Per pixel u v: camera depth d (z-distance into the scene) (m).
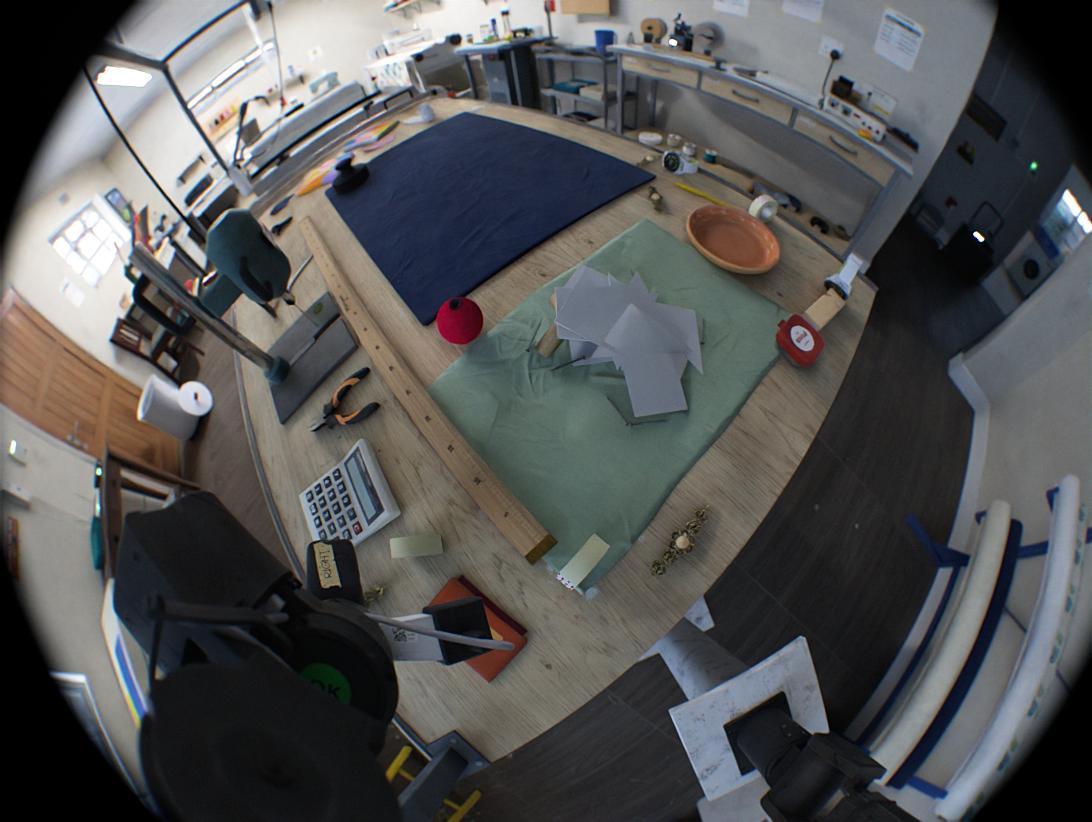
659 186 0.540
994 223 1.010
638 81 1.614
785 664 0.242
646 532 0.318
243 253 0.247
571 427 0.368
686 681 0.371
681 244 0.470
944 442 1.067
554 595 0.299
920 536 0.901
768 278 0.438
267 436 0.393
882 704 0.560
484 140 0.664
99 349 0.703
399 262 0.494
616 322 0.377
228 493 1.251
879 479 1.070
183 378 1.683
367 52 2.366
